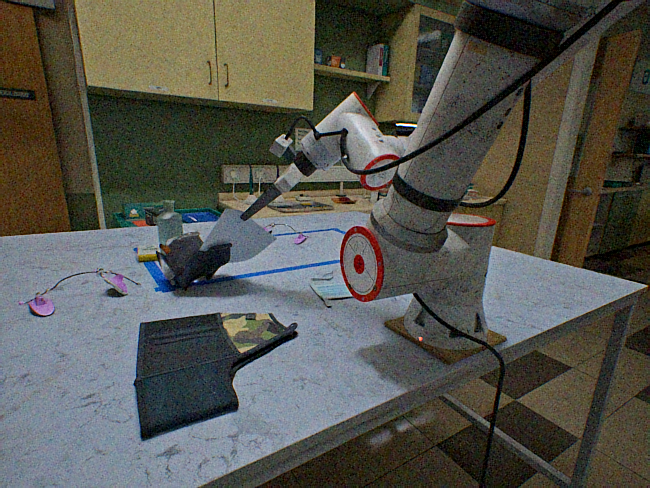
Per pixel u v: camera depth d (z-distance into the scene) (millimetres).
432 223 476
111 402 475
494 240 3077
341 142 652
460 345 611
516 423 1771
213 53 1802
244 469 389
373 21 2602
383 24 2618
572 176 2876
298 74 2060
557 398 1966
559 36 340
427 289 580
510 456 1577
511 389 2023
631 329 2803
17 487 358
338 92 2593
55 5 2747
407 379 544
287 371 552
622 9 395
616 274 4122
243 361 563
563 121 2579
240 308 759
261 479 420
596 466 1549
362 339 653
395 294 544
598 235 4578
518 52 338
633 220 4918
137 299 785
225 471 380
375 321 724
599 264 4485
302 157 726
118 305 753
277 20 1926
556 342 2557
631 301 985
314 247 1250
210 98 1845
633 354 2446
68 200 3078
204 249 800
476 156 417
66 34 2817
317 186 2695
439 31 2837
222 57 1828
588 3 323
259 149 2388
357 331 681
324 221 1707
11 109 2712
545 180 2730
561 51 350
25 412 454
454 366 582
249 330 641
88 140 1895
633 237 5074
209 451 404
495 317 763
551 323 747
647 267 4435
